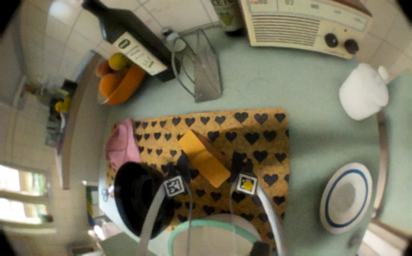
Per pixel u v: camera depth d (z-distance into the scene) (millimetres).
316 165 153
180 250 142
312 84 177
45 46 171
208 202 201
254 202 175
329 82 163
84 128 370
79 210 981
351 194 109
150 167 202
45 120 673
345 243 83
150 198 238
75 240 719
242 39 253
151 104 312
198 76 267
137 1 195
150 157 269
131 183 246
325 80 167
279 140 182
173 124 263
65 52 284
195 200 210
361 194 94
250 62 233
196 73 272
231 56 253
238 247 160
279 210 157
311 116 171
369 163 104
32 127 496
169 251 127
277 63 210
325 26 107
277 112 191
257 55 230
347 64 145
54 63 314
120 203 211
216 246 173
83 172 355
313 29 127
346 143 135
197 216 202
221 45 271
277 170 173
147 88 336
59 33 168
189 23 295
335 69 159
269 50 222
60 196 766
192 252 156
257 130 198
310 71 182
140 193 249
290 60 201
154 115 298
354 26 66
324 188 139
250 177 117
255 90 217
